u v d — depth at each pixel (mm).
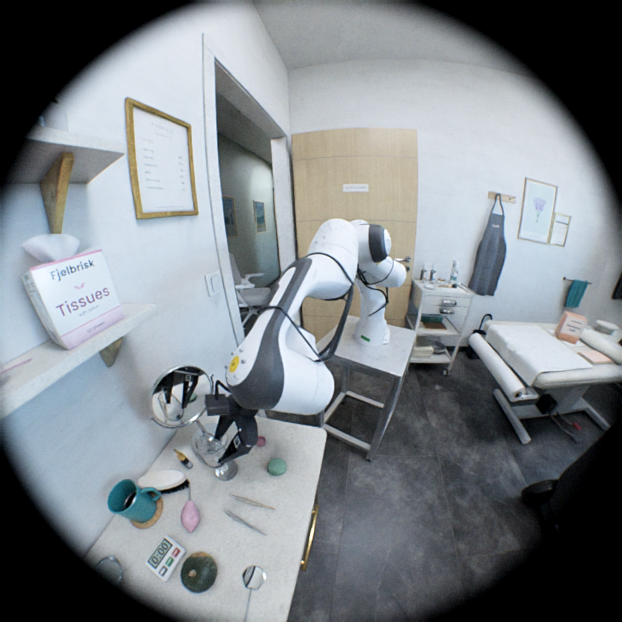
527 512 498
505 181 1112
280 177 1456
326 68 1035
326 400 299
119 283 360
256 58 663
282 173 1438
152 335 466
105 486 262
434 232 1510
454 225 1432
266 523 306
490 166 1103
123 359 375
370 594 409
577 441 581
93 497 227
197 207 570
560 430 800
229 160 2481
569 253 1125
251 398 223
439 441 1070
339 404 1374
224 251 759
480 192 1234
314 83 1123
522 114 788
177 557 208
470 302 1300
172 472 359
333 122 1277
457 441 1033
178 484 343
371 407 1437
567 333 731
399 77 959
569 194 913
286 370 246
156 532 247
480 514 592
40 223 174
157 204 424
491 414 1142
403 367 740
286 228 1647
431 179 1318
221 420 429
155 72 269
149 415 435
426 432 1156
